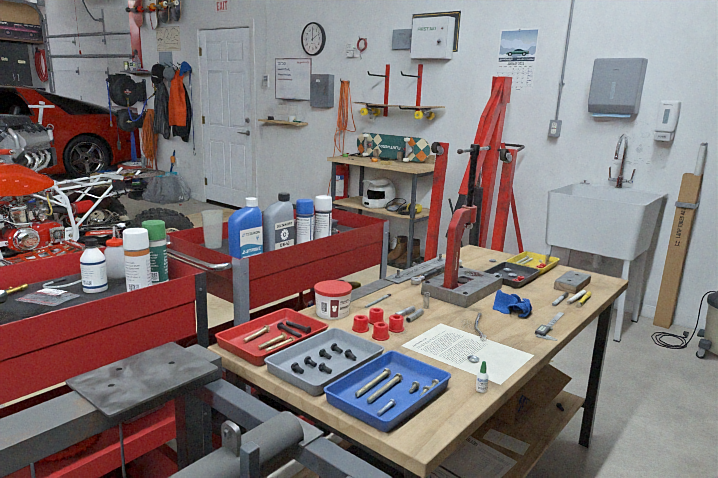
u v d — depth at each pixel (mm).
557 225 3373
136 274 1472
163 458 1909
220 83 6183
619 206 3114
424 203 4691
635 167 3581
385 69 4699
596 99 3535
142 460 1896
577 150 3794
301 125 5437
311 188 5548
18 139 4489
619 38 3507
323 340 1481
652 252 3609
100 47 9611
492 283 1904
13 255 3854
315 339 1455
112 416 1035
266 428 1024
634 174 3592
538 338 1578
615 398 2673
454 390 1282
